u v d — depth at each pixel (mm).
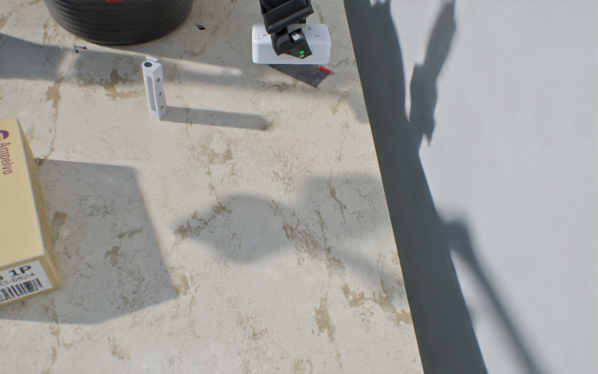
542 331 613
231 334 664
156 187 785
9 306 655
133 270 702
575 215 551
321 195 808
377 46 1174
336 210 794
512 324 674
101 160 804
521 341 655
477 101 744
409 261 1023
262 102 915
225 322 672
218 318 674
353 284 723
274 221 771
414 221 991
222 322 672
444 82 846
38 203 684
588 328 537
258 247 742
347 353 665
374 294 718
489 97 712
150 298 681
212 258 724
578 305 550
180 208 767
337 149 868
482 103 731
